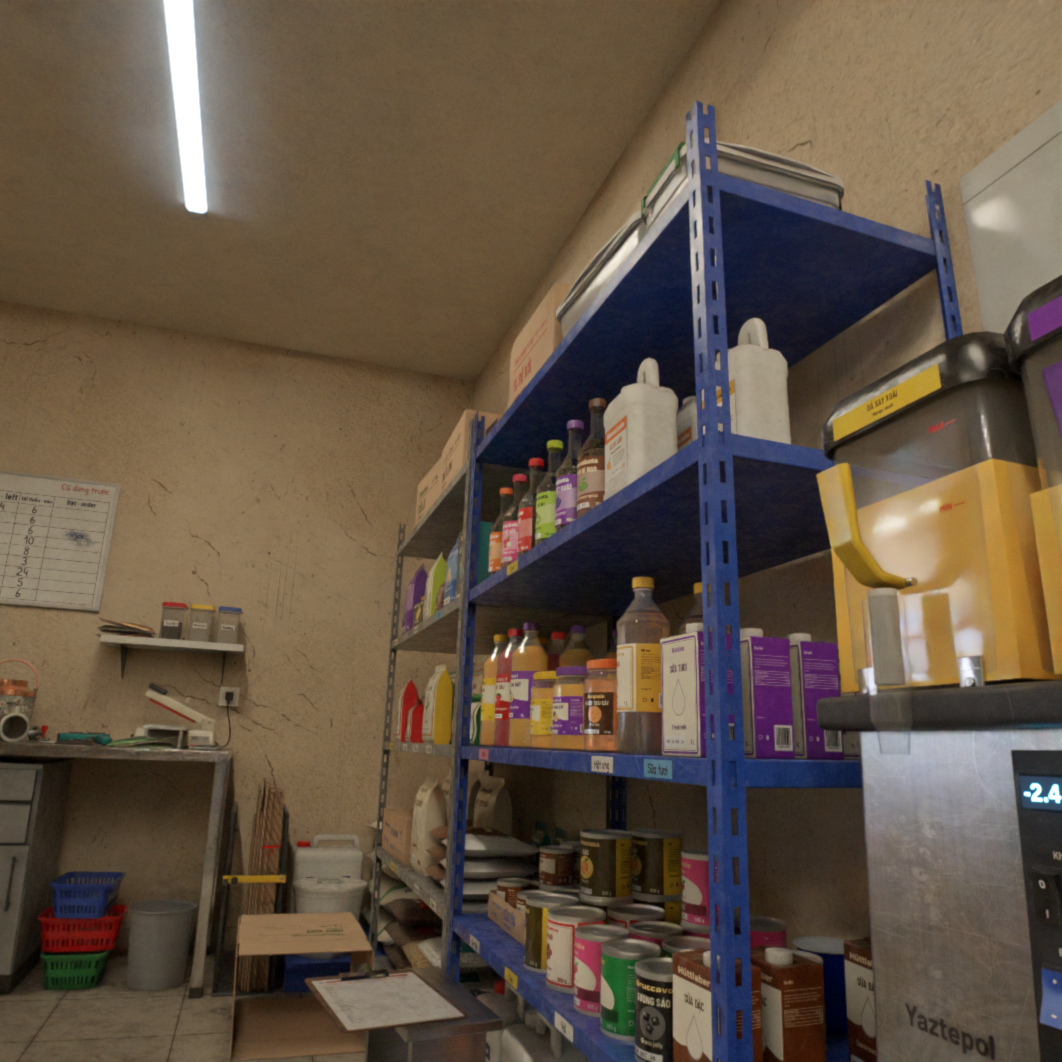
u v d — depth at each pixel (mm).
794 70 1669
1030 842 539
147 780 3318
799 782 867
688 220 1113
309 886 2950
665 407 1253
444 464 2775
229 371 3869
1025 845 542
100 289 3485
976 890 578
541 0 2052
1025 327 558
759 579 1595
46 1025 2314
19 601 3307
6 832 2615
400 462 4053
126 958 3068
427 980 1557
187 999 2632
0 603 3282
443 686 2417
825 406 1456
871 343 1355
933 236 1176
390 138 2561
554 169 2684
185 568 3579
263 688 3567
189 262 3272
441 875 2145
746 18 1892
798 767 871
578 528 1323
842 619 724
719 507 917
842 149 1485
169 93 2385
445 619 2295
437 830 2239
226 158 2664
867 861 688
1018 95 1105
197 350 3840
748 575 1634
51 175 2752
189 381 3791
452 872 1830
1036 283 1046
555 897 1467
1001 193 1115
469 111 2440
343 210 2925
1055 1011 495
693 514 1191
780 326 1386
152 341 3777
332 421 3984
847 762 895
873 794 690
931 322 1227
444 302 3535
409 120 2482
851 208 1443
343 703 3668
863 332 1378
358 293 3480
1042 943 520
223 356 3877
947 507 617
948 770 617
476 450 2094
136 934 2744
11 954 2533
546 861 1724
